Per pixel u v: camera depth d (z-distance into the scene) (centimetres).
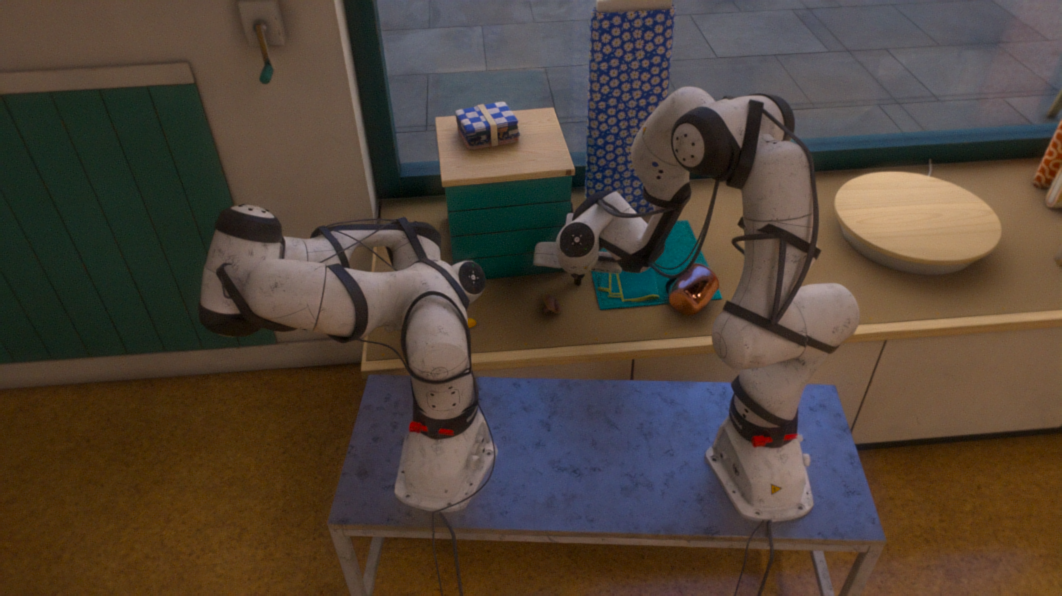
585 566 191.4
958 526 197.6
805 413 159.6
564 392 165.2
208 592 188.0
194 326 230.9
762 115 123.3
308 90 187.5
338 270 124.6
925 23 439.3
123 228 206.9
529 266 194.7
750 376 136.7
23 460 219.1
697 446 153.8
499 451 153.9
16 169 193.2
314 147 197.4
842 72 394.4
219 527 201.6
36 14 170.8
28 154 191.0
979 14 447.8
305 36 179.0
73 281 216.5
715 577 188.5
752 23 443.4
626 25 179.9
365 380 239.8
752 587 186.4
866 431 204.6
